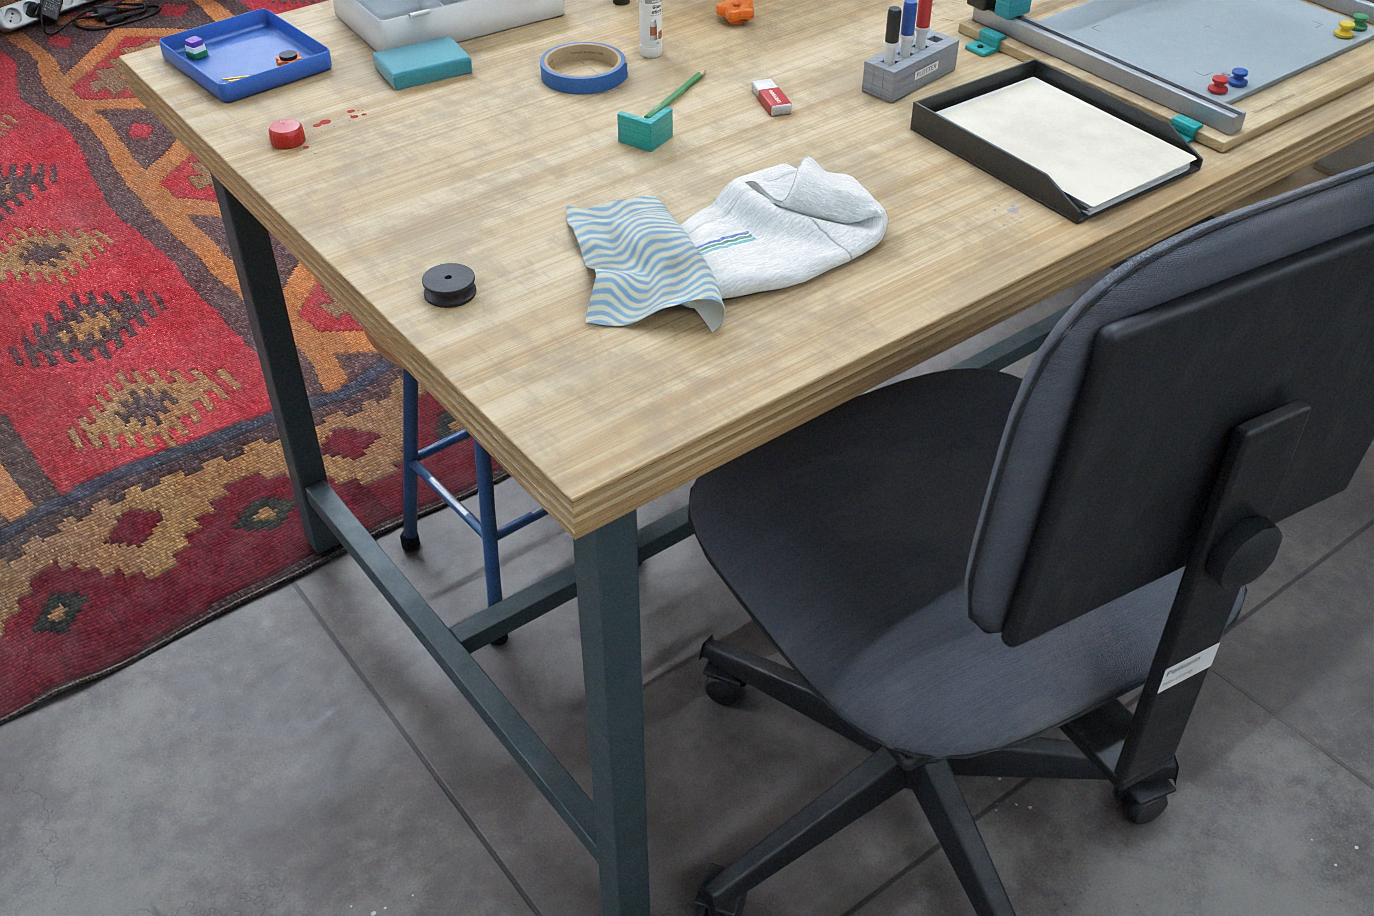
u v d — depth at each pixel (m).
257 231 1.596
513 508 2.025
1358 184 0.845
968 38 1.513
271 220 1.260
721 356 1.065
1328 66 1.432
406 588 1.708
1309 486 1.068
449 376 1.046
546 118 1.368
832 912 1.524
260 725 1.721
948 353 2.319
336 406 2.200
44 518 1.993
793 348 1.074
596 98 1.402
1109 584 0.995
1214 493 0.954
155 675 1.783
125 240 2.578
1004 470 0.859
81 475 2.068
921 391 1.468
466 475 2.074
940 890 1.545
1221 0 1.547
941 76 1.439
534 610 1.697
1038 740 1.561
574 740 1.704
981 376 1.494
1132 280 0.788
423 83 1.425
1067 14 1.517
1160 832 1.603
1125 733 1.211
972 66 1.459
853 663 1.184
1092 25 1.495
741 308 1.115
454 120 1.365
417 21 1.461
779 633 1.228
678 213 1.229
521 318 1.104
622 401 1.023
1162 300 0.806
